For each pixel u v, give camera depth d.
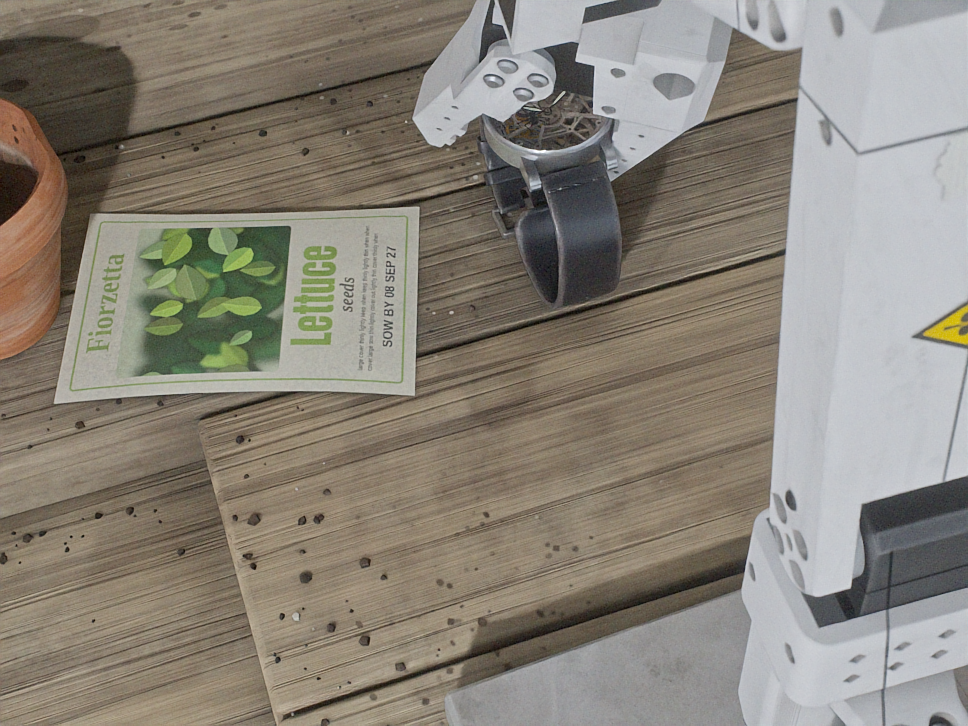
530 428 0.525
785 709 0.389
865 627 0.338
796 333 0.299
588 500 0.508
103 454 0.533
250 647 0.514
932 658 0.356
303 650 0.480
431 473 0.516
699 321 0.549
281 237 0.574
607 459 0.517
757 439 0.520
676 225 0.576
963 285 0.280
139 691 0.506
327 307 0.554
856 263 0.269
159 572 0.532
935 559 0.329
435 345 0.548
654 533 0.500
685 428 0.523
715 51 0.450
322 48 0.611
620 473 0.513
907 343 0.286
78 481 0.540
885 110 0.248
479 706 0.450
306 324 0.549
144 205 0.589
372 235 0.574
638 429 0.523
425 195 0.590
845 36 0.247
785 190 0.584
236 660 0.512
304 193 0.591
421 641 0.480
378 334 0.547
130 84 0.595
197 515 0.544
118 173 0.599
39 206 0.499
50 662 0.514
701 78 0.454
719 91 0.616
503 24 0.445
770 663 0.381
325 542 0.501
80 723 0.501
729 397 0.530
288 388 0.535
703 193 0.585
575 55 0.464
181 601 0.525
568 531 0.501
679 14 0.451
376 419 0.529
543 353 0.543
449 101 0.510
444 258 0.570
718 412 0.527
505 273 0.565
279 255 0.568
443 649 0.478
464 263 0.568
